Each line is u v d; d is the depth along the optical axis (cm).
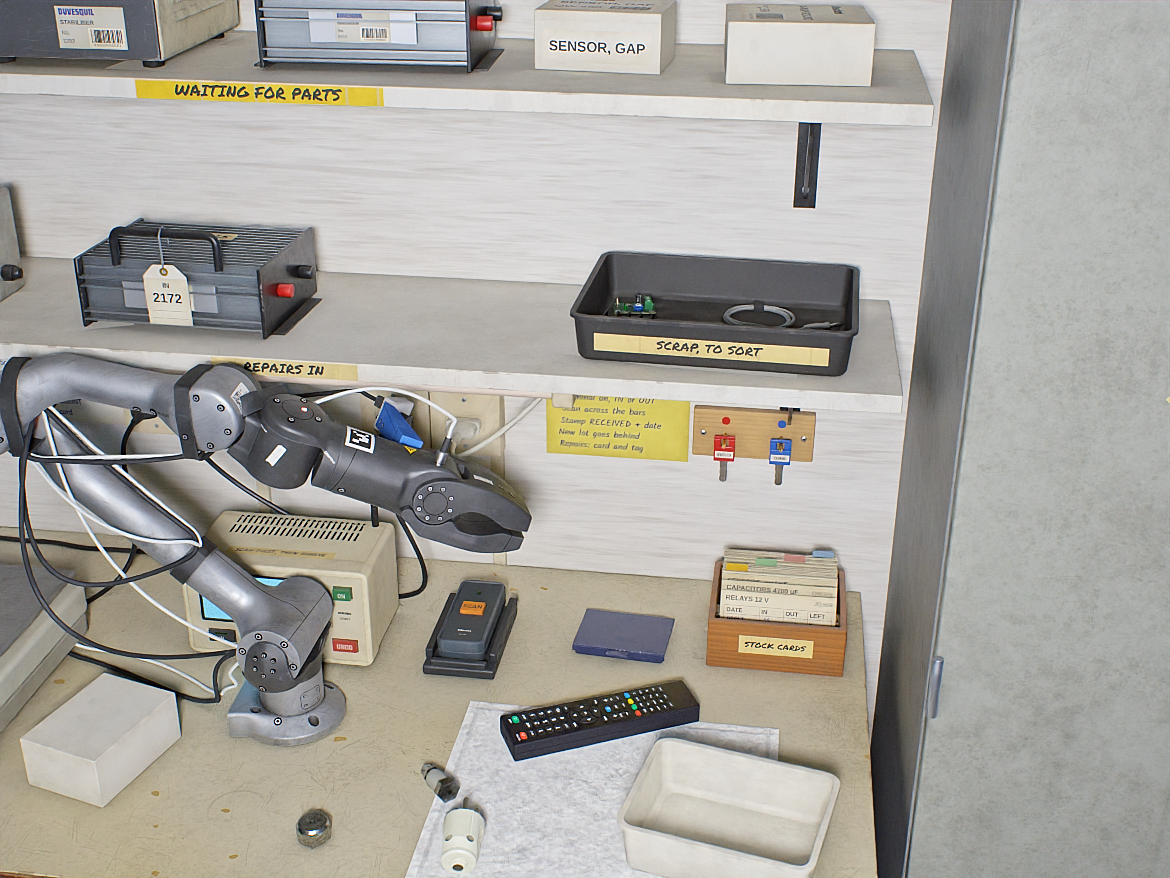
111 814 134.2
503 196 157.8
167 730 142.4
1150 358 108.0
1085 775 124.6
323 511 178.4
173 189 163.0
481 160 156.4
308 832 129.2
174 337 144.9
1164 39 98.3
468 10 129.0
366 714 148.6
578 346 139.4
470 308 153.1
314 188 160.5
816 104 122.0
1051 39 99.4
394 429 142.5
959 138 126.8
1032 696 122.0
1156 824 125.7
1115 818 126.0
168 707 141.9
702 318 149.5
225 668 156.0
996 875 130.5
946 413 123.4
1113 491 113.0
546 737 141.2
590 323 137.4
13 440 134.6
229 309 144.0
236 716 143.9
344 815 134.2
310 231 153.6
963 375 113.9
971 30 123.2
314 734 144.0
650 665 157.0
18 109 161.5
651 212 156.1
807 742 144.6
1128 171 102.4
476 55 133.8
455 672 154.0
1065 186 103.5
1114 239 104.6
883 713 164.4
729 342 135.7
